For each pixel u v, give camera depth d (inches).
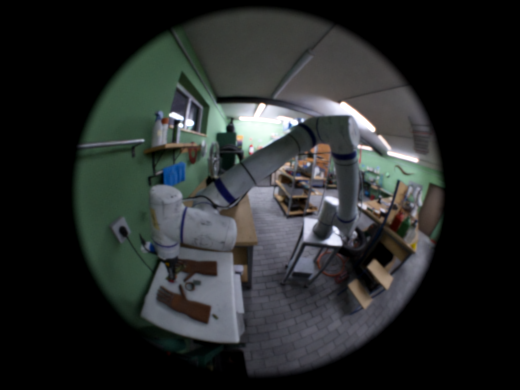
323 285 35.67
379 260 25.39
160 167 22.98
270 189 167.28
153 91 9.26
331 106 57.46
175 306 7.18
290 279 37.17
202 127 62.42
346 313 15.05
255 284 41.27
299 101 67.99
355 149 11.47
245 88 54.88
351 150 11.57
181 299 9.19
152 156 18.11
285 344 10.13
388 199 59.44
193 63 16.17
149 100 9.72
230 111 109.35
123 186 9.29
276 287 39.49
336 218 24.56
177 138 22.01
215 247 9.75
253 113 120.15
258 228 84.84
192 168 49.39
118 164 7.40
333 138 12.37
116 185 7.40
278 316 23.72
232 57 20.78
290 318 21.99
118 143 5.34
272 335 14.75
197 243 8.91
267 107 95.47
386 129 37.56
